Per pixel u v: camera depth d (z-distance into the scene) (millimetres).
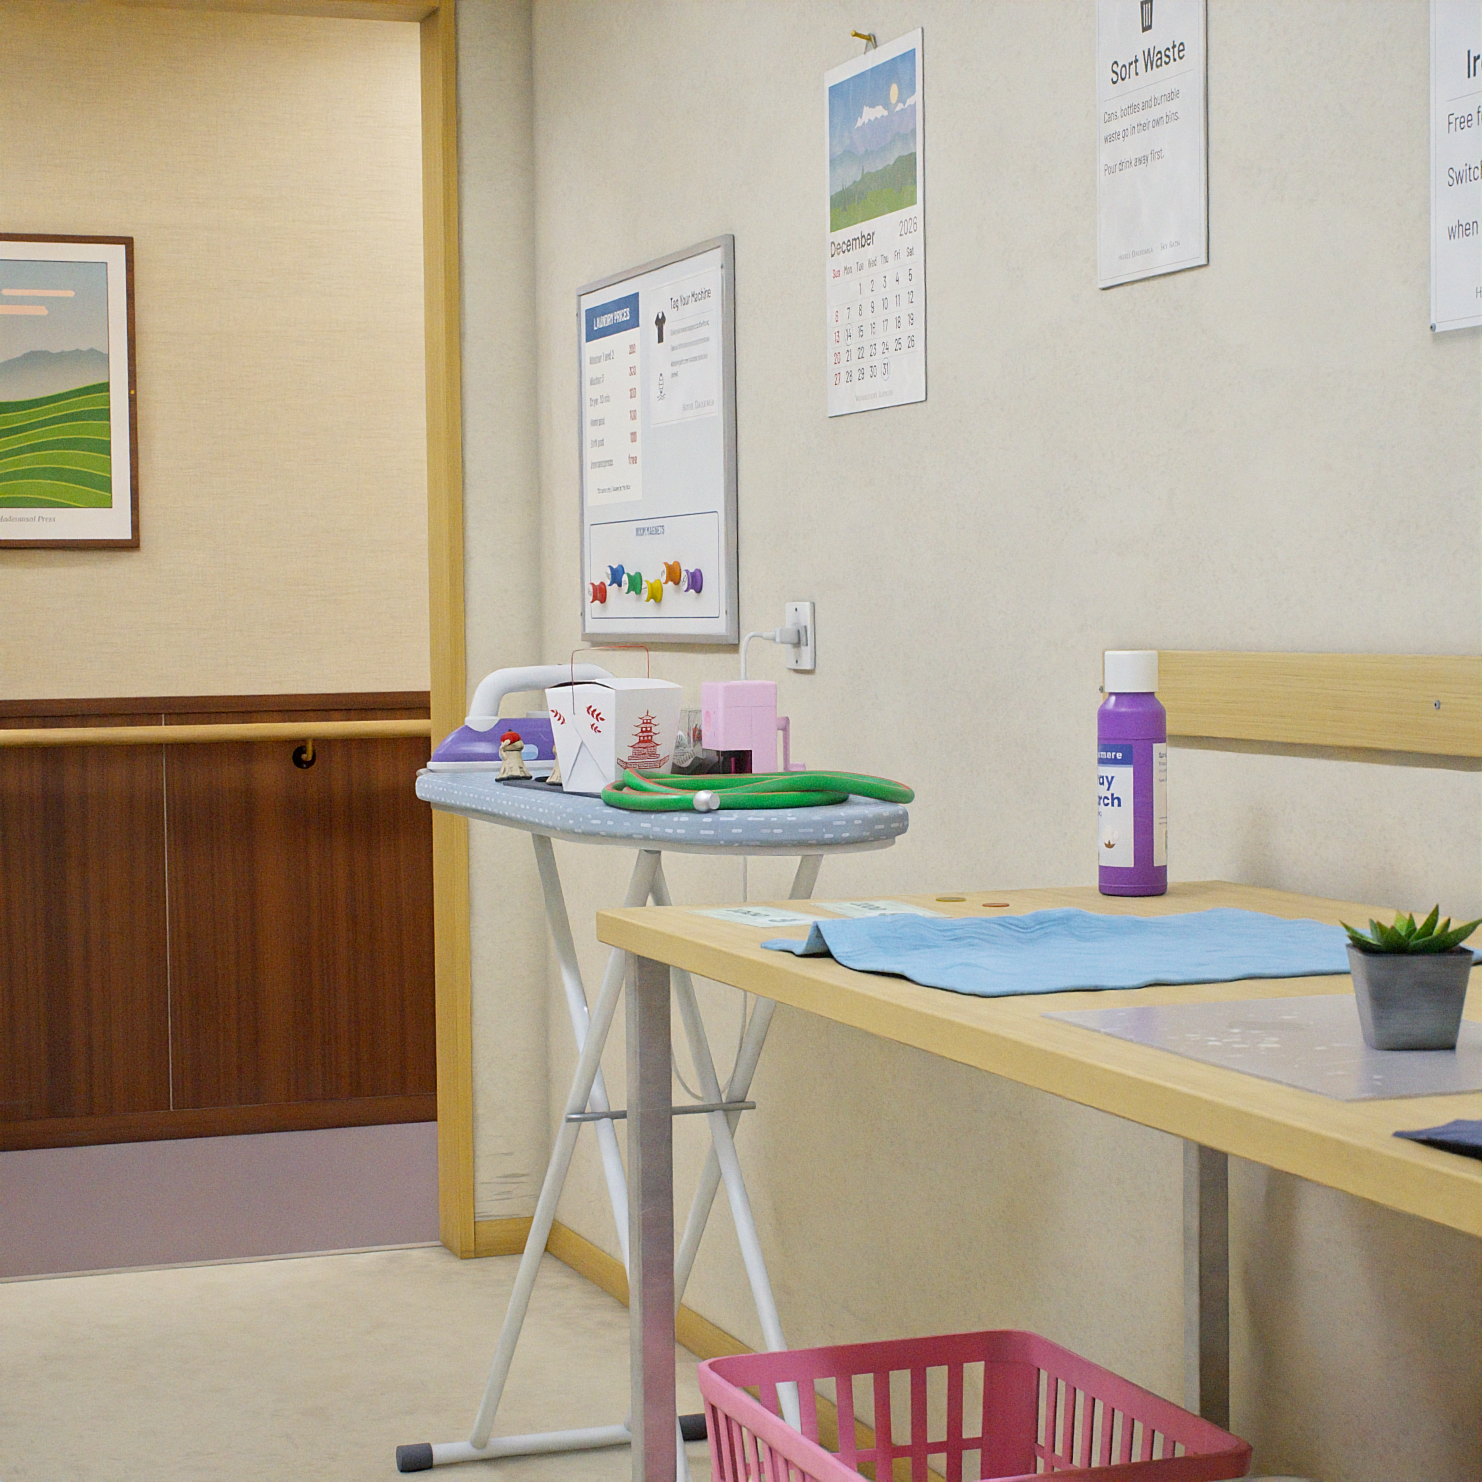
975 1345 2630
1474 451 2390
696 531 4142
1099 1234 3055
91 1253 4994
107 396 5958
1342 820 2592
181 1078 6072
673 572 4207
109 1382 4149
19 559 5931
